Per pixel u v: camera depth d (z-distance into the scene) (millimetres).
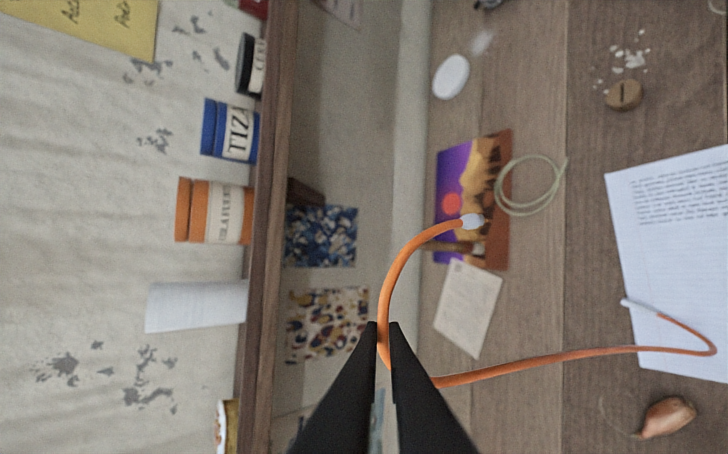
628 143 412
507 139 570
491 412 559
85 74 379
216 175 471
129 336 403
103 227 388
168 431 428
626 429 391
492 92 610
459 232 654
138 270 409
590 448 423
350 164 631
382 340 128
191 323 350
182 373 440
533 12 546
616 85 405
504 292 554
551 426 469
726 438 321
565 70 491
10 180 339
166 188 430
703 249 344
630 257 400
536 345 498
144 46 415
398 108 721
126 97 404
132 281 405
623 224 409
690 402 345
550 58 513
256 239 343
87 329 377
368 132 663
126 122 403
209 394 461
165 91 431
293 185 403
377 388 667
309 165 572
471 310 611
